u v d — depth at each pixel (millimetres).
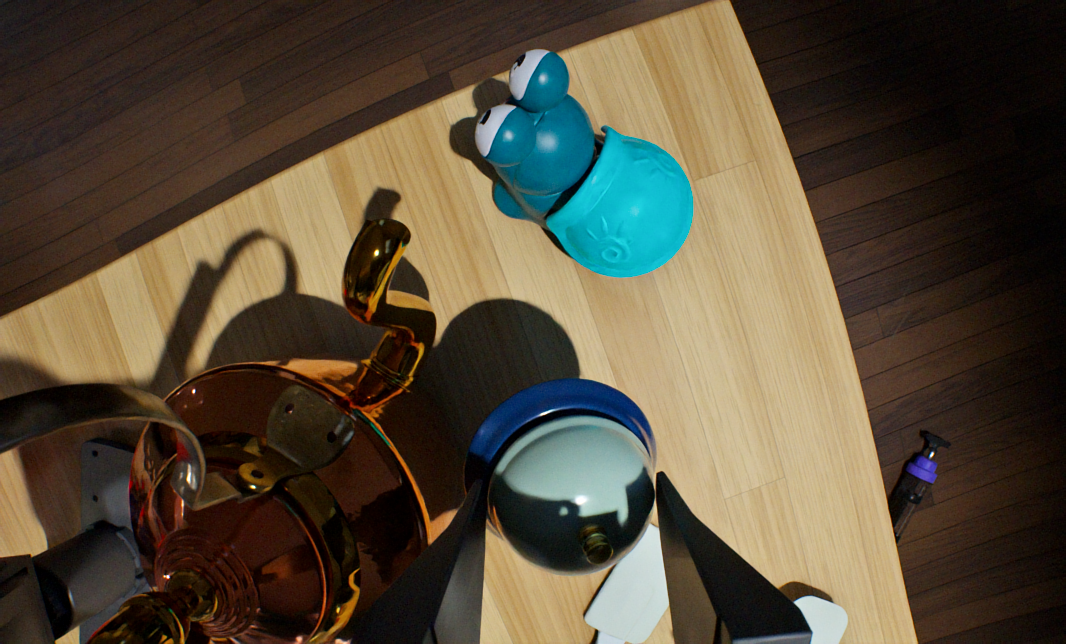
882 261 1102
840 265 1111
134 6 1178
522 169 222
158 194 1224
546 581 334
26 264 1279
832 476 312
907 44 1045
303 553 173
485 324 319
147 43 1186
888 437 1140
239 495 151
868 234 1098
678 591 147
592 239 254
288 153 1186
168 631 138
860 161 1083
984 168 1058
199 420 194
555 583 333
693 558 132
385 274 161
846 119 1076
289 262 325
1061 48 1020
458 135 309
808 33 1062
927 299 1101
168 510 171
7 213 1268
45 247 1269
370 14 1136
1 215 1270
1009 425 1112
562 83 191
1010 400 1106
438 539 148
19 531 369
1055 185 1049
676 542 149
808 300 302
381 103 1156
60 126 1229
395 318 198
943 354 1110
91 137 1224
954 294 1094
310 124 1174
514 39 1118
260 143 1189
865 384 1133
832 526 315
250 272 328
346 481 191
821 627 309
